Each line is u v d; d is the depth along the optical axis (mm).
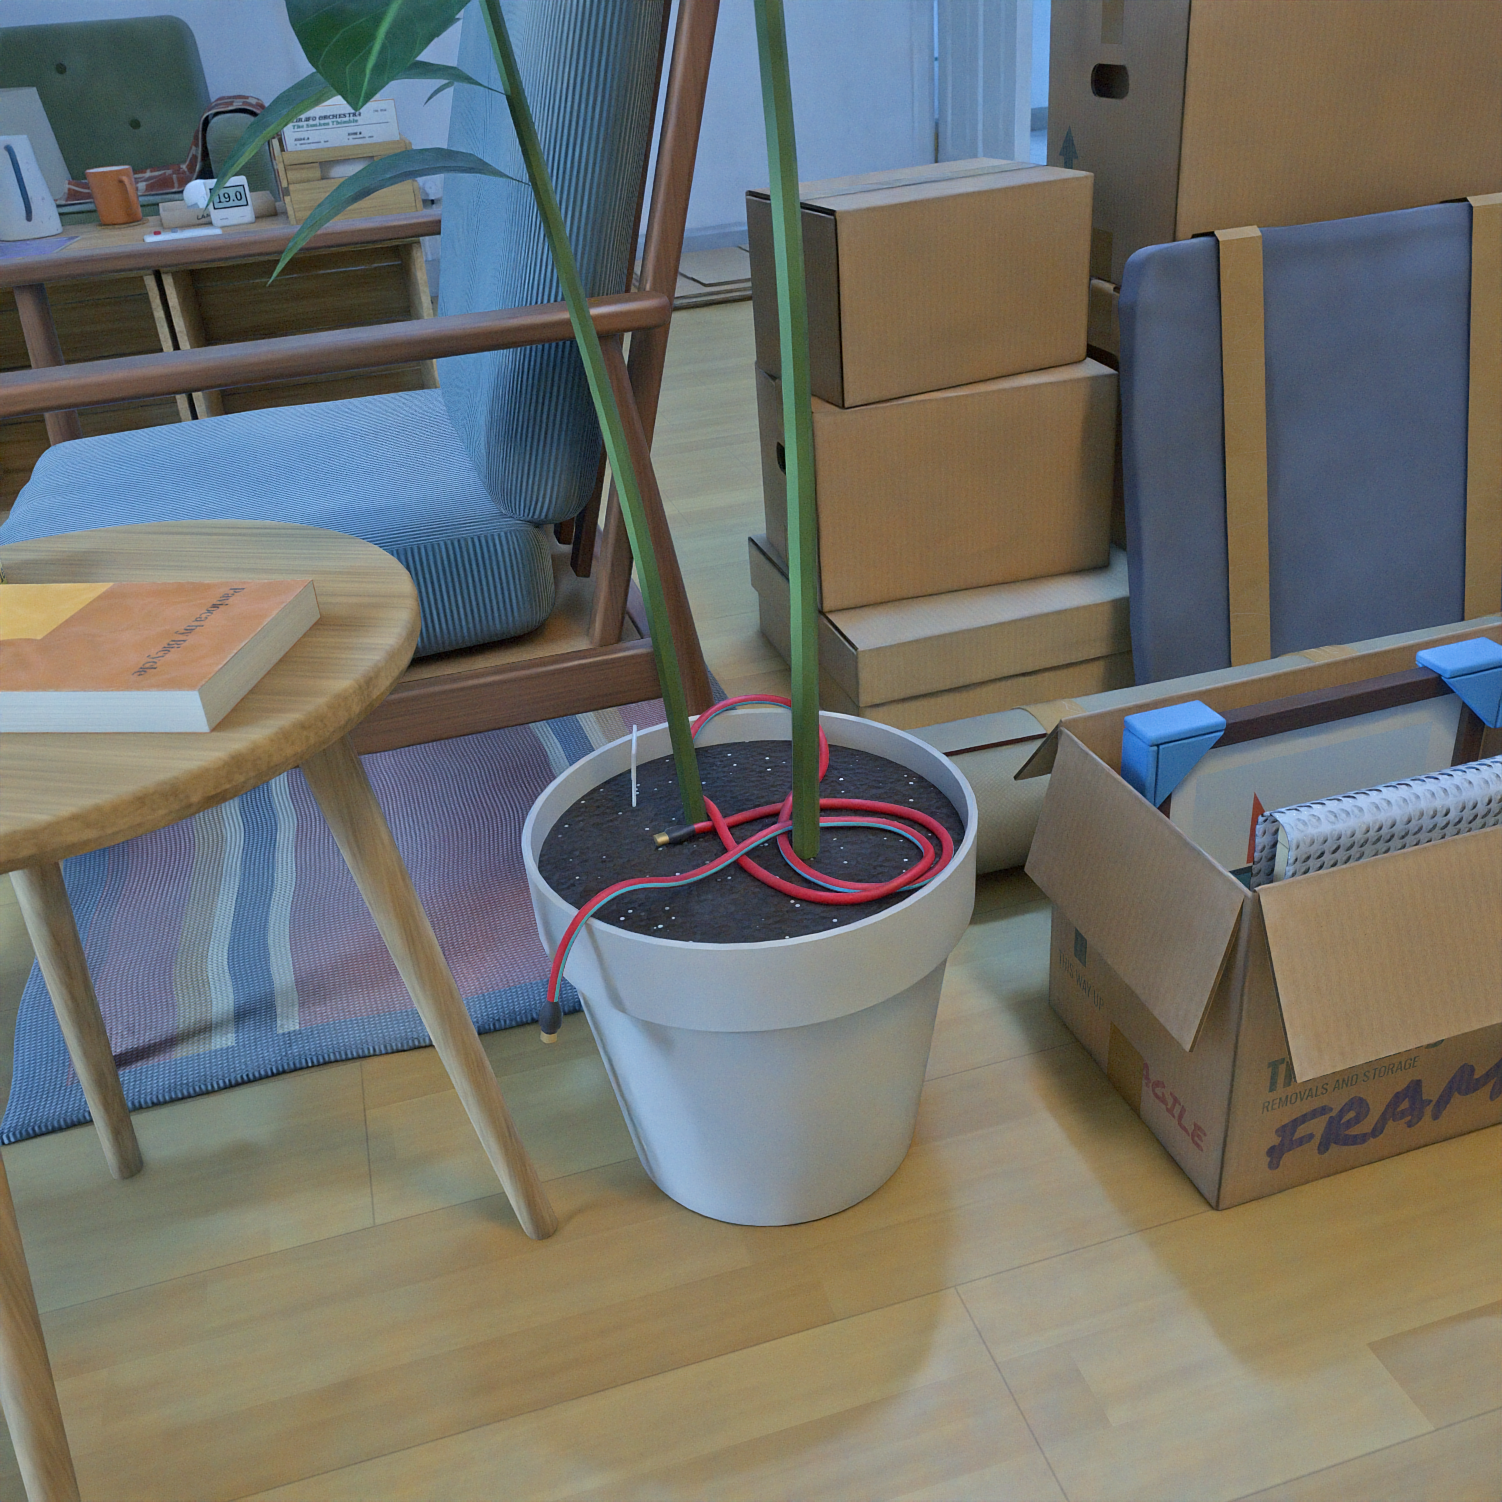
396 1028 1234
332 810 832
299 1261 1028
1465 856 909
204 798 631
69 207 3144
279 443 1401
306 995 1288
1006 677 1613
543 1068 1191
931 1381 904
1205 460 1495
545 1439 888
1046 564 1656
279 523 908
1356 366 1509
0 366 2749
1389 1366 890
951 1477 847
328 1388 932
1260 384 1480
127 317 2771
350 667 706
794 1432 880
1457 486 1582
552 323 1029
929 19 4246
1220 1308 937
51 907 951
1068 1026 1183
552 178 1048
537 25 1016
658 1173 1044
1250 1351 907
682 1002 876
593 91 1026
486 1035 1233
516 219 1071
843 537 1581
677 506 2408
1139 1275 964
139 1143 1147
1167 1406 877
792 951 851
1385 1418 860
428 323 1026
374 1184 1089
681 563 2176
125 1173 1109
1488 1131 1054
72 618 730
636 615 1262
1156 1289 953
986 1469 850
